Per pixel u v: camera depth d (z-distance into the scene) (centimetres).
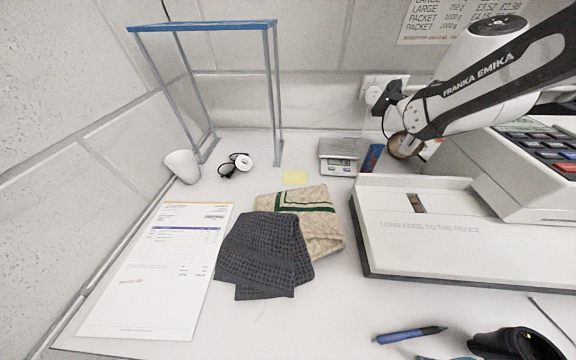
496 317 29.7
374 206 37.5
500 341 21.9
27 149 26.2
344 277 34.5
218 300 32.3
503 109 26.6
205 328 29.5
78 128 32.1
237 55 57.3
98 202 35.9
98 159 35.8
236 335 28.8
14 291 25.7
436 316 30.0
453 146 43.3
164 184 53.6
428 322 29.4
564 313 29.9
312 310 30.9
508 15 26.2
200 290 33.2
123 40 39.3
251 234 37.6
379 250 30.8
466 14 45.8
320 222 36.3
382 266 29.0
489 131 35.3
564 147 29.8
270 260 34.0
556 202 27.6
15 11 24.6
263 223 36.3
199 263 36.7
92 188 34.7
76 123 31.8
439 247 31.0
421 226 33.9
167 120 53.1
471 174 38.4
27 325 27.1
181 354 27.4
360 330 28.9
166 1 48.9
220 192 51.1
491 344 23.1
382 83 57.3
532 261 29.0
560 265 28.5
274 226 34.7
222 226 42.8
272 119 46.6
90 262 35.0
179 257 37.7
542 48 15.6
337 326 29.3
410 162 58.7
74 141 31.9
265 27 32.3
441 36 49.5
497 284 29.7
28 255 26.8
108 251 38.2
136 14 42.0
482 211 36.0
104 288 33.9
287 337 28.5
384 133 67.7
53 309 29.9
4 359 25.0
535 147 30.2
